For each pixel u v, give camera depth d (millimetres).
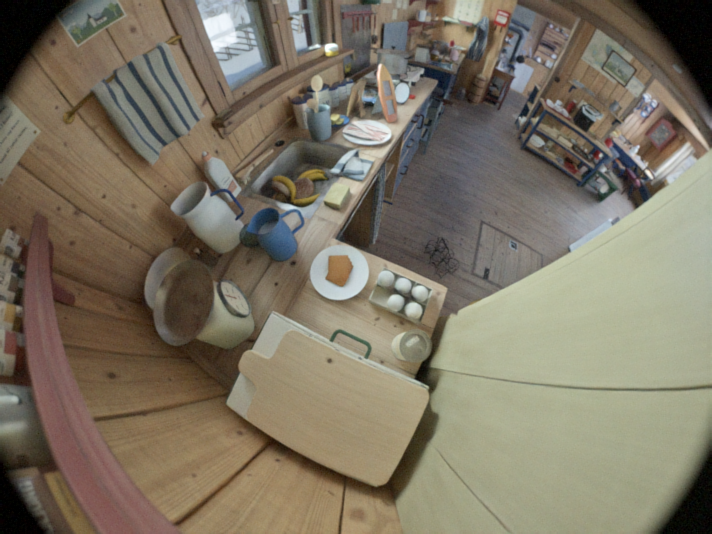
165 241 569
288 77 617
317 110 727
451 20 1490
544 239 1620
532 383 171
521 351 215
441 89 1688
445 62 1597
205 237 530
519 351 219
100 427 107
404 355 415
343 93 943
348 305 564
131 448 121
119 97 188
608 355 90
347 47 833
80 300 248
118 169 311
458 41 1834
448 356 447
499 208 1745
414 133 1364
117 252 400
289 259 617
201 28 254
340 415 316
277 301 573
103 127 215
